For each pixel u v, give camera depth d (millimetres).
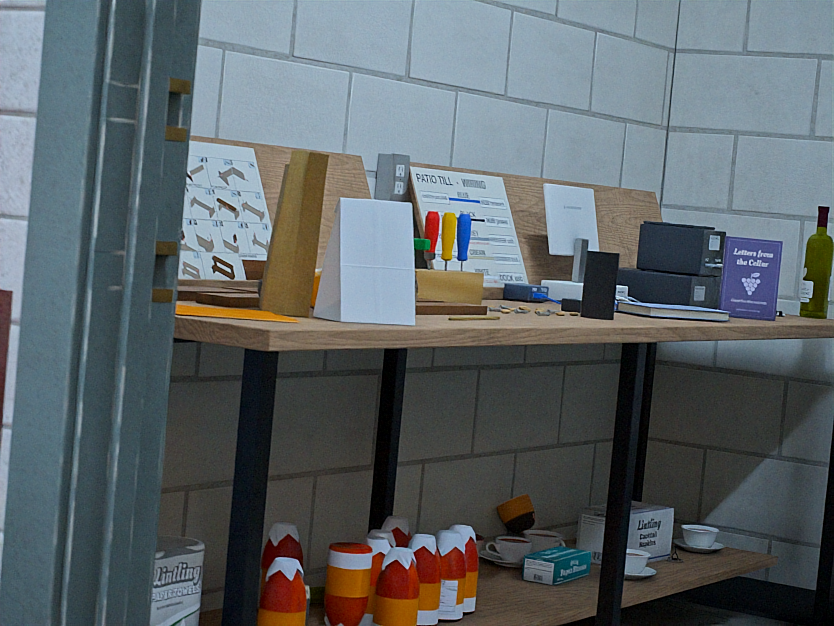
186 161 1973
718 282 5079
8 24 1927
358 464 4546
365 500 4587
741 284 4858
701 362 5657
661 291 4983
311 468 4389
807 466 5483
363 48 4387
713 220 5640
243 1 4014
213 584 4132
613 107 5417
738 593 5588
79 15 1855
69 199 1861
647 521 5068
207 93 3947
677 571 5010
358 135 4406
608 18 5341
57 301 1868
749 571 5225
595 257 4188
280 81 4146
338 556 3862
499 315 3981
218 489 4113
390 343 3283
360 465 4556
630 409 4147
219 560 4141
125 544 1927
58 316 1868
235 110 4029
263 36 4082
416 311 3733
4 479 1927
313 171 3351
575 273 4896
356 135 4400
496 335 3574
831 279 5447
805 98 5490
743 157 5590
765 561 5313
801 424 5493
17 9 1923
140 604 1974
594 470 5554
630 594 4643
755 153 5570
